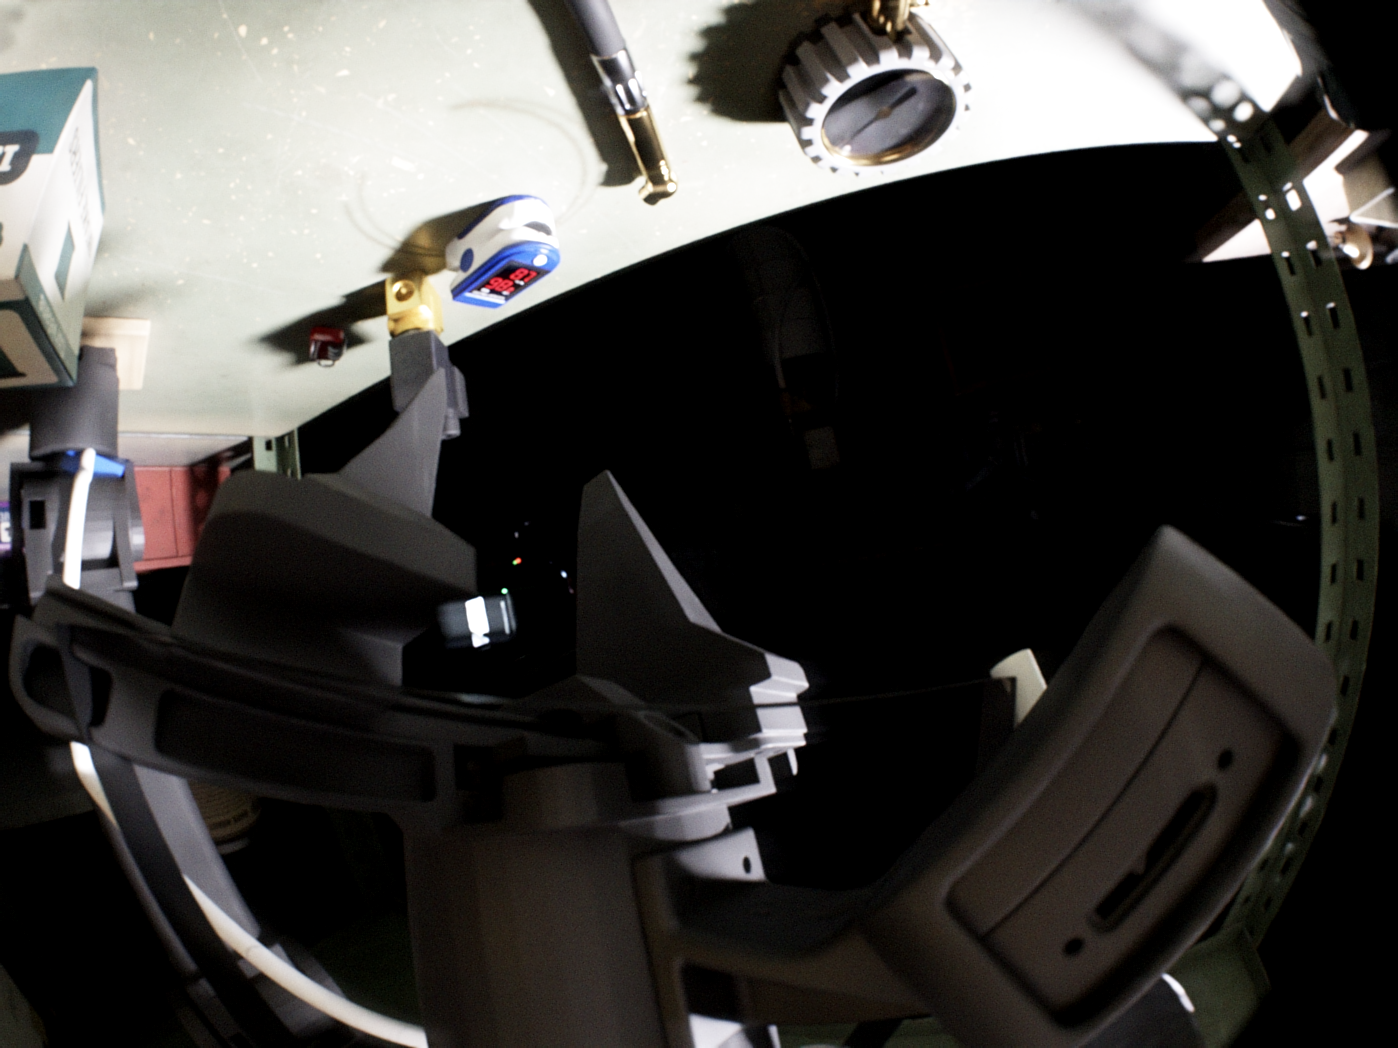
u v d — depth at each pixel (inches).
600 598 5.52
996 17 3.48
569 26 4.47
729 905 1.99
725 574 247.25
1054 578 160.97
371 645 2.26
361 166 6.18
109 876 16.87
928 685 118.61
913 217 64.56
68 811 8.13
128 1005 7.33
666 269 78.50
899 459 81.19
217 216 6.00
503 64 4.93
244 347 10.76
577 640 5.56
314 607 2.01
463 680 218.28
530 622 266.19
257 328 10.07
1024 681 2.28
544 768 1.98
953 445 191.67
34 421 6.14
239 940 3.67
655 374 144.65
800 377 63.74
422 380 9.65
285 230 7.06
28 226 2.17
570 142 6.75
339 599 1.98
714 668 4.39
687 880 2.03
